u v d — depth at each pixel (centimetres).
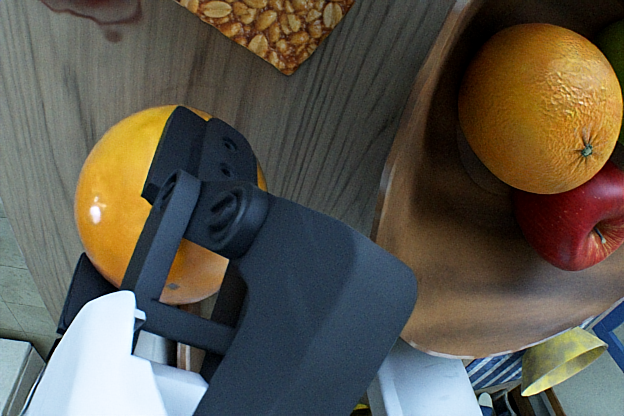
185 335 6.0
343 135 17.6
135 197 9.8
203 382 6.7
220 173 8.1
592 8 13.3
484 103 12.0
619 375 118.0
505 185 20.8
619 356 68.3
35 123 14.0
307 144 17.7
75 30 11.8
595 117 9.6
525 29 10.9
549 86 9.8
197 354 21.4
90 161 10.6
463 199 20.2
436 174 18.1
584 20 13.7
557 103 9.8
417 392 25.8
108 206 9.8
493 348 19.6
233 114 16.0
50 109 13.8
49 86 13.0
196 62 14.0
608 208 14.2
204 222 5.9
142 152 10.1
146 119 11.0
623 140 14.2
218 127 9.4
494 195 21.2
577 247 15.5
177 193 6.3
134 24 12.3
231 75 14.7
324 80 15.5
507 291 20.9
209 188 6.5
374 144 18.2
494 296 20.5
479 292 20.1
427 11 13.8
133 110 14.9
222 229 5.1
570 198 15.3
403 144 8.2
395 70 15.6
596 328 75.6
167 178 7.1
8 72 12.1
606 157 10.9
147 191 7.3
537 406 283.6
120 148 10.2
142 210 9.8
